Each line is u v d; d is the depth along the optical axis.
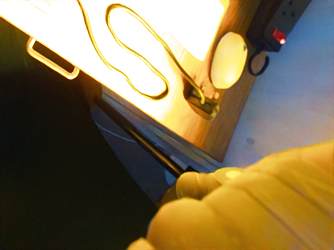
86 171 0.447
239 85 0.477
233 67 0.406
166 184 1.512
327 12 0.563
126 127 0.550
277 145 0.504
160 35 0.369
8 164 0.464
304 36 0.562
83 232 0.362
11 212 0.384
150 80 0.369
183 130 0.416
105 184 0.427
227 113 0.469
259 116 0.543
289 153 0.054
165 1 0.351
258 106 0.553
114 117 0.588
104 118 1.245
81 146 0.488
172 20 0.360
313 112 0.497
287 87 0.534
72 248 0.349
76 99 0.549
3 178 0.438
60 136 0.502
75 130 0.511
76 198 0.405
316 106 0.499
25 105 0.533
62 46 0.297
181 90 0.403
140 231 0.360
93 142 0.496
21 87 0.540
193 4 0.377
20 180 0.436
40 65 0.552
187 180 0.091
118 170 0.452
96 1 0.312
